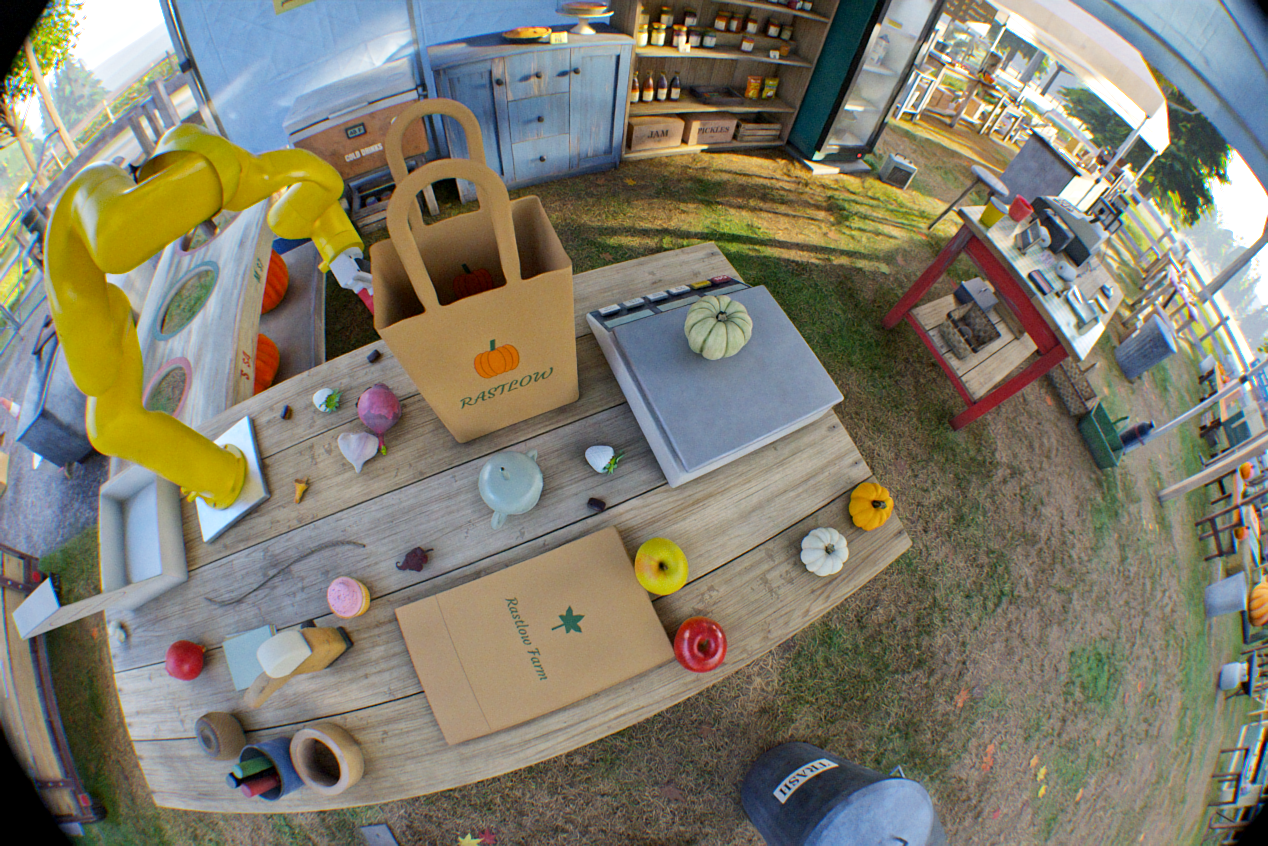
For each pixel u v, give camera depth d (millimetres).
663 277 813
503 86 1452
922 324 1687
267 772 275
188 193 207
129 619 316
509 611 496
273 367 1055
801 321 1829
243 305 710
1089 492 1659
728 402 582
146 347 603
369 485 555
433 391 464
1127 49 1056
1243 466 1374
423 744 403
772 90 2250
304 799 304
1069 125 4823
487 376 495
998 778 941
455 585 515
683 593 555
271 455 544
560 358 539
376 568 504
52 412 562
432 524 548
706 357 584
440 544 537
